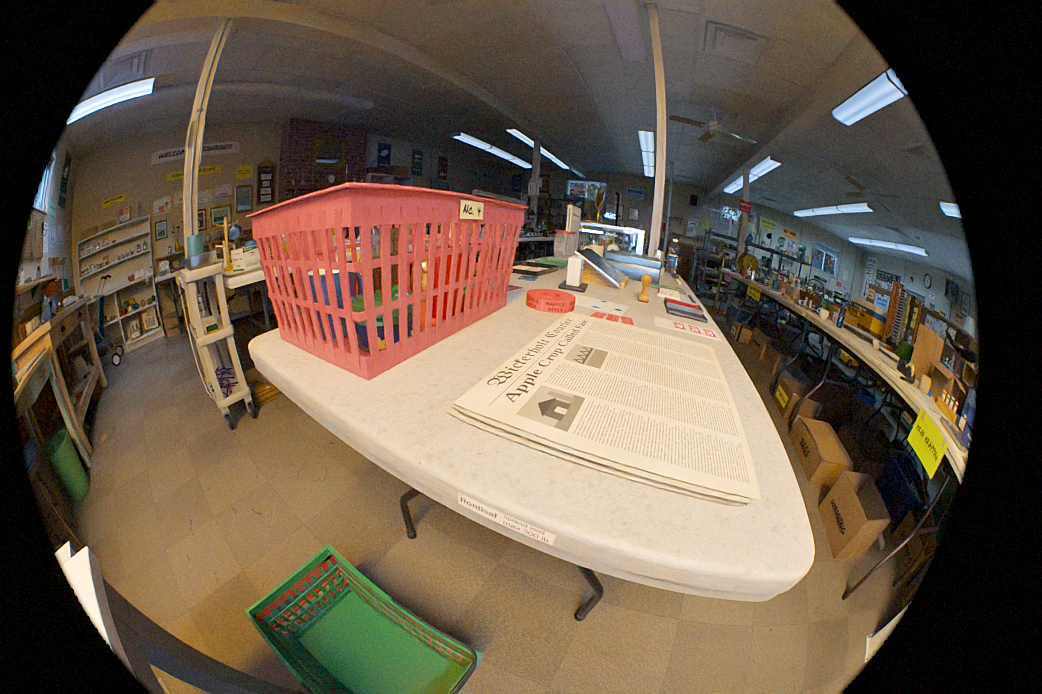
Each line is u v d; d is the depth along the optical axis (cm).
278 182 337.9
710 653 37.9
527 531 17.8
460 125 443.5
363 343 36.5
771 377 199.1
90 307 106.3
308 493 92.4
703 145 334.4
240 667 24.3
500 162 769.2
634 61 174.2
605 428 23.9
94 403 77.8
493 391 28.7
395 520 89.3
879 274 297.5
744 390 32.2
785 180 307.3
